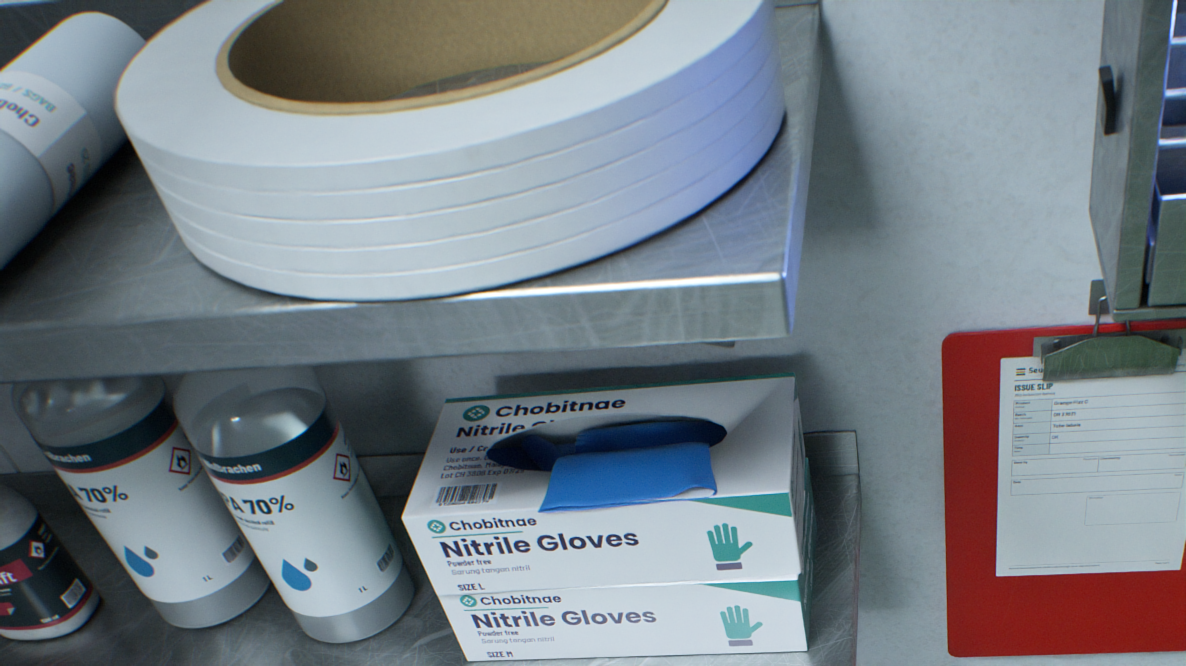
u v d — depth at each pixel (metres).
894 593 1.028
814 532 0.867
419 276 0.486
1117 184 0.644
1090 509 0.929
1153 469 0.897
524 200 0.471
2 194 0.535
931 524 0.967
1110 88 0.632
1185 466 0.893
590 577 0.764
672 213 0.509
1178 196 0.618
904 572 1.009
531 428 0.782
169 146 0.481
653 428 0.801
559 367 0.876
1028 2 0.676
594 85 0.477
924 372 0.861
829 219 0.779
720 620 0.788
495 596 0.783
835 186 0.762
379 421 0.922
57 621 0.885
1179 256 0.641
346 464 0.785
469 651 0.825
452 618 0.801
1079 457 0.893
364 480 0.813
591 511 0.723
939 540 0.980
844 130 0.735
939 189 0.759
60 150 0.572
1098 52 0.693
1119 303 0.669
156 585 0.850
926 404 0.881
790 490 0.713
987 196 0.761
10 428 0.948
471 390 0.896
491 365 0.878
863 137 0.738
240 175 0.466
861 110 0.726
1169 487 0.909
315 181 0.458
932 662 1.090
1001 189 0.757
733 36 0.498
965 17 0.683
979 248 0.788
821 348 0.851
